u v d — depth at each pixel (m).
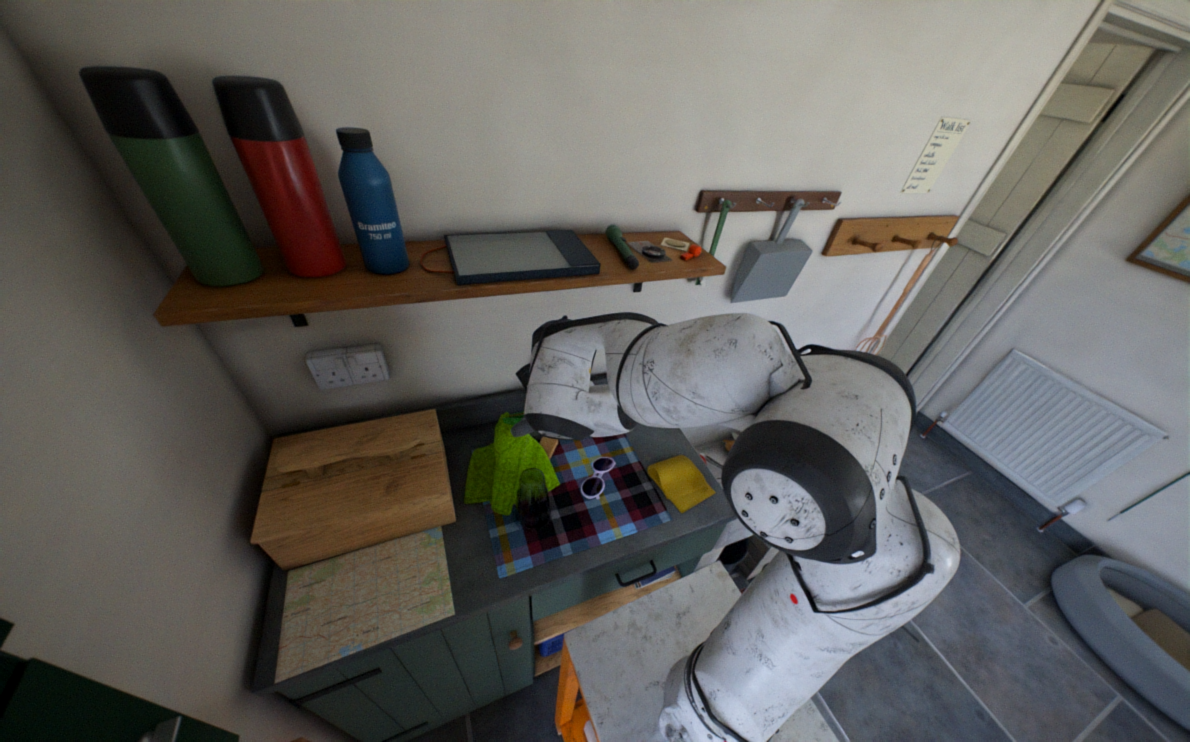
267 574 0.857
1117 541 2.036
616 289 1.124
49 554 0.434
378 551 0.890
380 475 0.873
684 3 0.762
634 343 0.425
